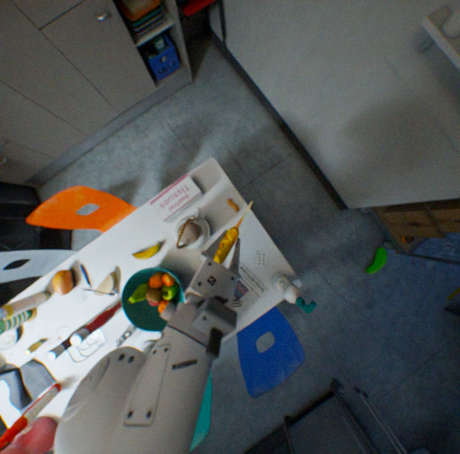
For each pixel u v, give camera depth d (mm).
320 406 1164
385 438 1229
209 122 1362
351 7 562
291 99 1070
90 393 106
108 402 96
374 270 1235
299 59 851
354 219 1323
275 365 551
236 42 1169
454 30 386
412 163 695
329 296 1289
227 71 1388
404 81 564
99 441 79
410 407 1243
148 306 524
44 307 565
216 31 1278
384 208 1132
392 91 610
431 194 699
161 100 1371
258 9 866
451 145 557
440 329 1277
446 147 571
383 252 1242
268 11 827
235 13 1012
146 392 92
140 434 77
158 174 1337
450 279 1299
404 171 742
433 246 1313
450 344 1270
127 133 1355
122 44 856
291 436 1116
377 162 829
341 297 1289
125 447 73
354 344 1269
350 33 610
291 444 1113
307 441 1044
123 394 98
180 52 1136
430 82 513
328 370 1258
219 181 591
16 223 1020
